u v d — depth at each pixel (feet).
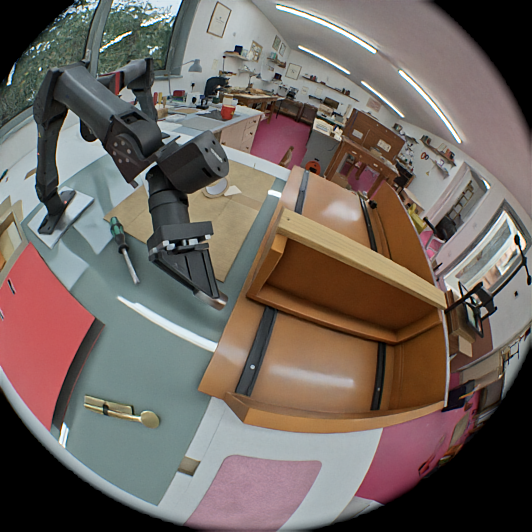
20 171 1.202
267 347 0.994
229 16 4.369
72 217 1.163
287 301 1.131
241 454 0.530
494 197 3.319
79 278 0.925
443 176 8.116
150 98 1.610
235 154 2.630
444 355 0.580
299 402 0.784
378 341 1.136
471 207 10.578
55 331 0.527
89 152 1.912
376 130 6.378
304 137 15.409
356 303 1.036
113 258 1.128
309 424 0.358
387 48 3.596
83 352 0.640
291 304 1.123
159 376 0.759
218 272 1.304
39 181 0.727
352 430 0.334
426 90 4.395
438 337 0.720
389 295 0.894
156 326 0.949
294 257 0.933
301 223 0.870
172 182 0.710
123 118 0.553
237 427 0.662
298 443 0.615
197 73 6.131
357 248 0.868
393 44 2.929
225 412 0.716
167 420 0.590
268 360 0.940
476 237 4.676
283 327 1.103
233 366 0.874
